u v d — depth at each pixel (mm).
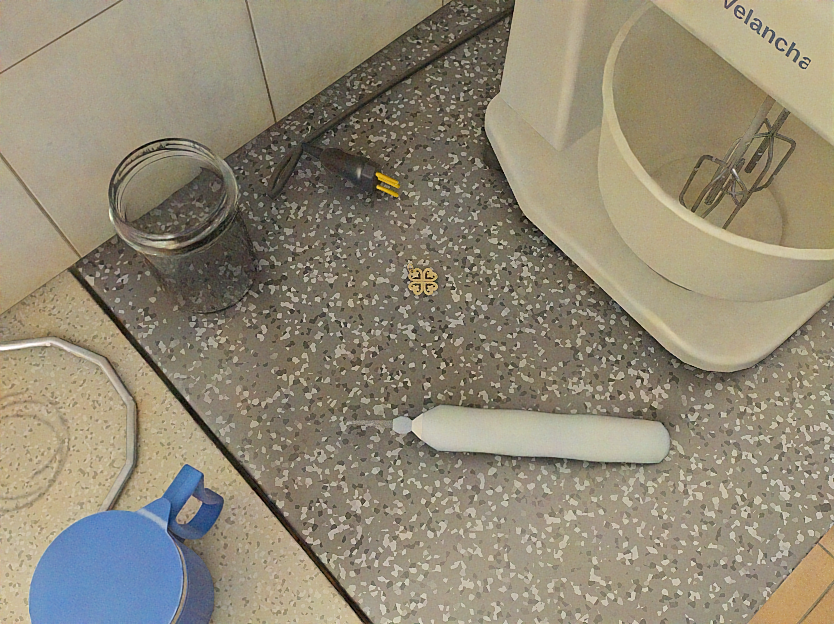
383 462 604
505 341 643
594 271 641
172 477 598
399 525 585
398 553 577
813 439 613
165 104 612
